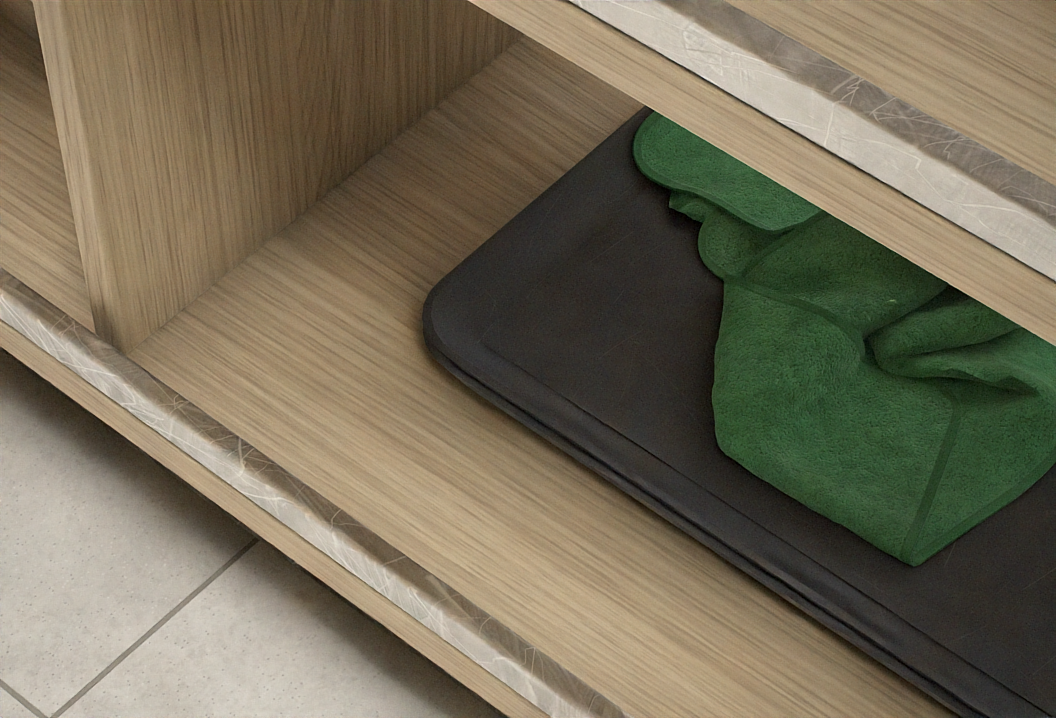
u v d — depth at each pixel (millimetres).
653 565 1086
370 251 1196
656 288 1163
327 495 1108
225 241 1170
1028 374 1113
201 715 1205
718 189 1190
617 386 1127
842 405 1116
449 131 1244
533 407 1099
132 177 1089
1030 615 1053
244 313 1172
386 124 1227
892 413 1114
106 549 1264
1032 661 1039
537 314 1153
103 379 1131
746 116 722
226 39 1091
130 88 1056
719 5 714
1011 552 1073
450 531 1096
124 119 1064
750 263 1158
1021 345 1140
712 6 714
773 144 722
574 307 1156
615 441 1109
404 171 1228
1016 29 741
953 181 681
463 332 1143
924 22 742
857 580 1064
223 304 1175
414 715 1206
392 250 1196
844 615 1033
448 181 1224
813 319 1116
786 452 1095
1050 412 1103
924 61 732
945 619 1052
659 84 740
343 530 1069
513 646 1034
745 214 1176
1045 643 1045
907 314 1133
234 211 1163
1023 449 1099
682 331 1147
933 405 1117
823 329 1113
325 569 1096
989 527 1081
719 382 1112
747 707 1042
